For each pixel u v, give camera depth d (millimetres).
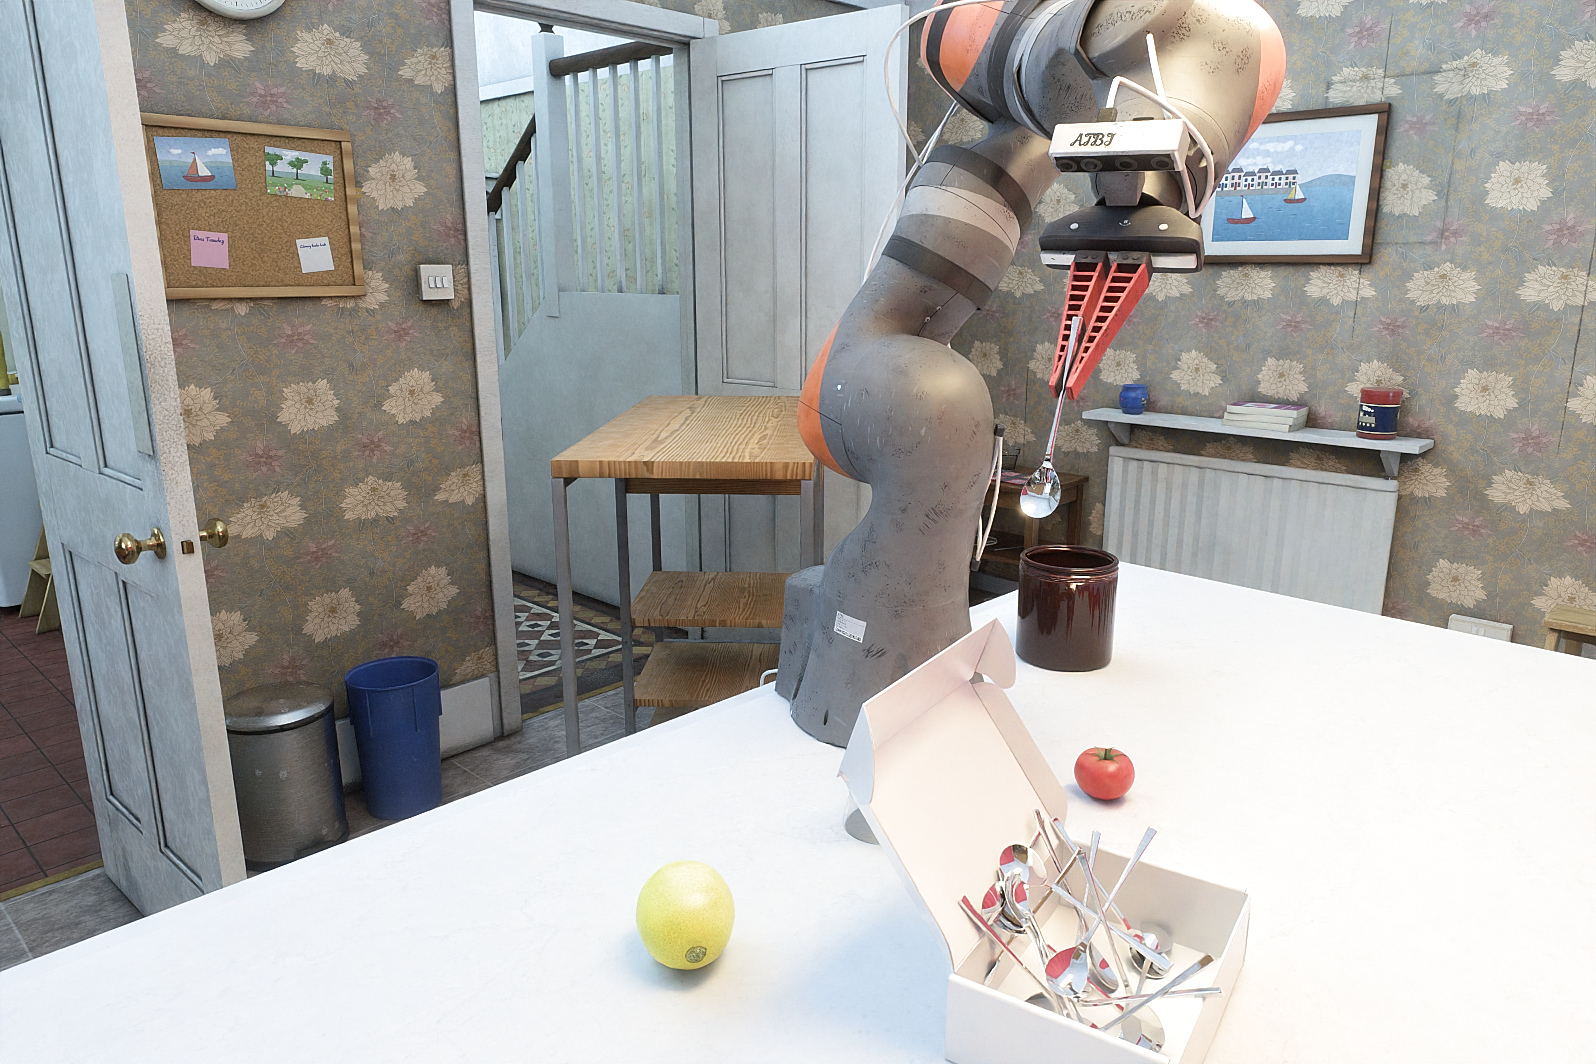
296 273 2493
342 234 2555
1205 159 780
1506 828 1016
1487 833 1007
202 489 2433
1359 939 849
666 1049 729
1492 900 901
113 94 1552
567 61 3944
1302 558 3191
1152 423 3354
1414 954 830
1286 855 969
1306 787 1096
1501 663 1437
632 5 3030
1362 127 2932
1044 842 838
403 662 2759
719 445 2183
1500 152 2737
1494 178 2755
